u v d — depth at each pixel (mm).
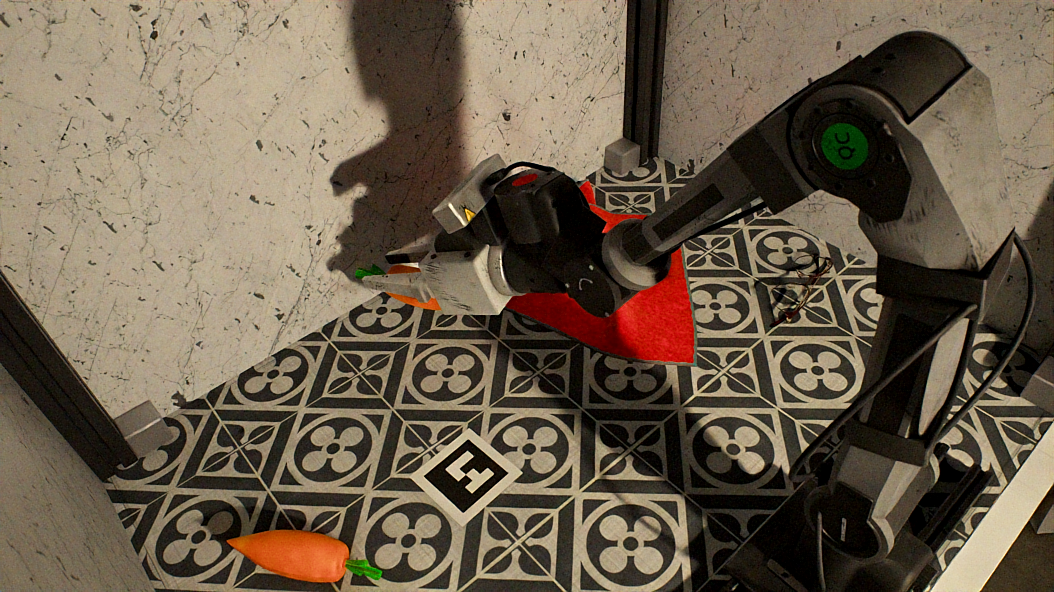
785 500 672
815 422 734
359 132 771
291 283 811
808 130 347
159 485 721
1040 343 778
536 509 680
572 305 875
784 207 383
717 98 960
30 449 517
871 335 816
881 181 333
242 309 784
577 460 717
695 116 1006
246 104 671
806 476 467
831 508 488
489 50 833
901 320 386
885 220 343
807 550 560
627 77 1014
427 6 748
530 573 635
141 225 661
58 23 537
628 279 544
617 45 976
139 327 712
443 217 615
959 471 683
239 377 822
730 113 956
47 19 531
